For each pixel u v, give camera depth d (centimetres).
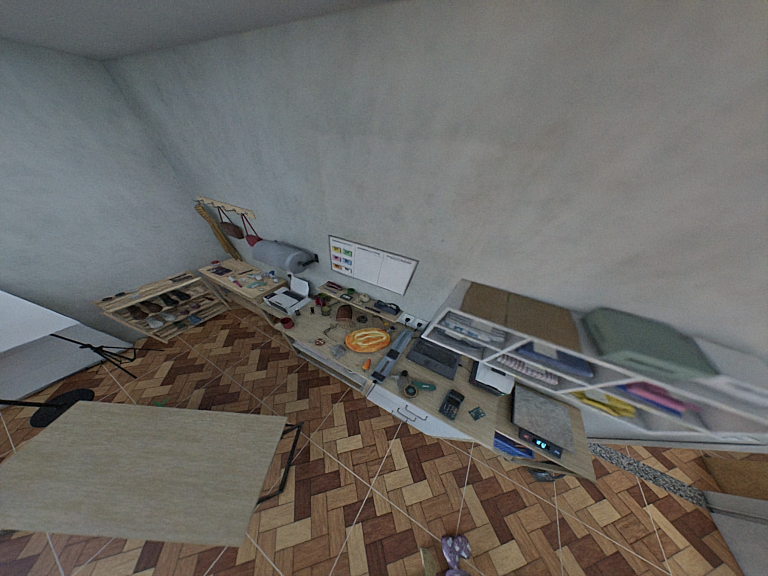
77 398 160.0
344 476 135.1
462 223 78.7
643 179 49.4
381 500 127.1
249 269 216.5
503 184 63.7
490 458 148.7
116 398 164.2
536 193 61.3
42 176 118.5
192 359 197.0
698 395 54.1
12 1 62.2
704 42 35.4
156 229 173.5
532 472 136.1
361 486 131.7
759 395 51.2
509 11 42.4
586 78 43.5
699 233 51.1
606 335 63.5
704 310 61.4
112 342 182.5
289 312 172.1
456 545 109.6
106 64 113.7
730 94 37.4
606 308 74.8
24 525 72.6
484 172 63.9
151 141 144.7
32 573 98.5
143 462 88.5
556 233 66.0
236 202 150.2
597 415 120.2
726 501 131.5
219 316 246.0
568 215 61.2
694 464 154.5
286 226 140.2
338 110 71.9
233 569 103.2
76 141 121.2
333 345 134.0
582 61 42.3
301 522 117.5
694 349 62.0
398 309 137.8
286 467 134.0
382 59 57.0
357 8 52.2
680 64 37.7
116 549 105.7
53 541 106.4
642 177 49.2
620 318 67.3
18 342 107.0
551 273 75.6
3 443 136.9
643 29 37.1
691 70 37.6
